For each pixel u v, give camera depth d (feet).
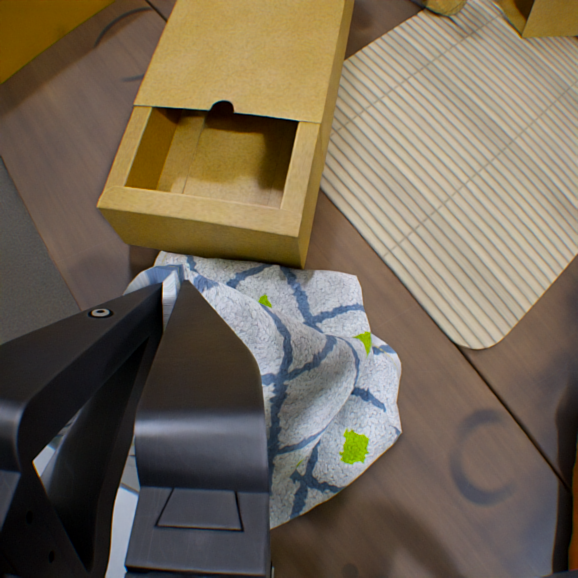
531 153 1.090
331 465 0.861
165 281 0.441
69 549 0.288
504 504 0.866
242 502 0.231
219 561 0.207
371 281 1.020
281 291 0.945
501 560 0.833
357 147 1.112
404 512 0.876
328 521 0.879
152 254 1.064
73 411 0.295
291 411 0.720
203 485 0.234
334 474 0.861
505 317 0.971
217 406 0.245
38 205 1.123
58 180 1.141
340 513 0.882
